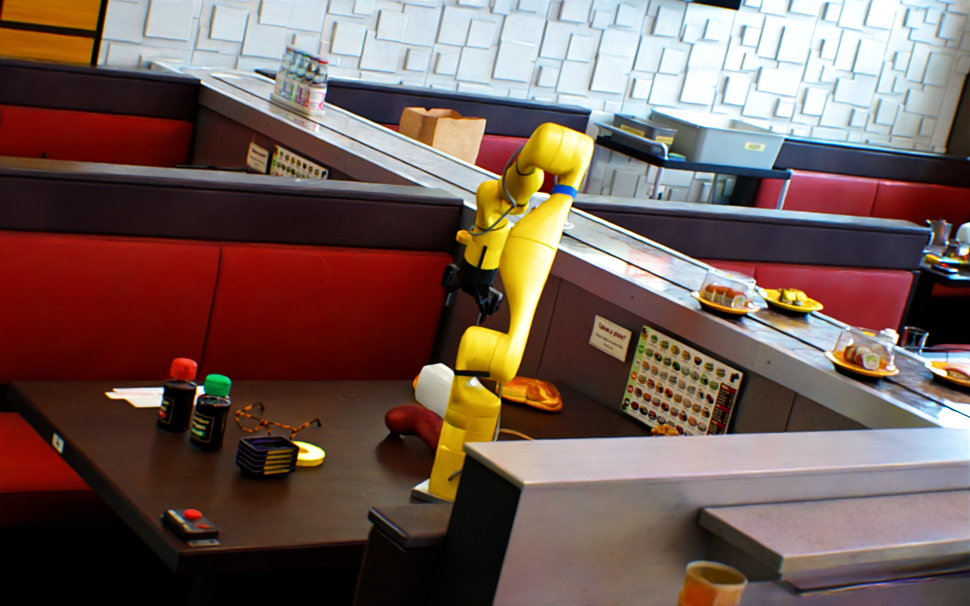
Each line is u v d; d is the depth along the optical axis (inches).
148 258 152.59
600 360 154.35
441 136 221.69
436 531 81.43
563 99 276.35
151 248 152.59
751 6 291.07
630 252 163.72
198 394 132.73
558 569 79.54
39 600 143.41
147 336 155.21
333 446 127.74
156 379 157.66
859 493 90.04
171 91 217.91
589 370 155.58
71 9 211.46
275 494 115.76
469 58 263.65
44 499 137.11
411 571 81.21
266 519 111.07
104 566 145.82
